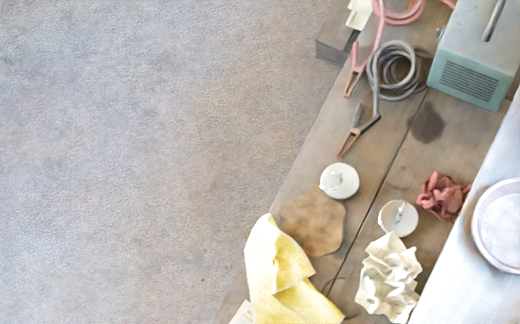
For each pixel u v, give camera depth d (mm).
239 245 3165
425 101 2321
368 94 2324
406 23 2341
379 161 2290
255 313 2210
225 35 3315
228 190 3203
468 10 2162
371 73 2304
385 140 2300
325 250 2241
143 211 3186
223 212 3187
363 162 2289
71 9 3331
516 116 1572
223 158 3225
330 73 3289
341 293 2225
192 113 3257
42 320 3111
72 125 3245
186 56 3298
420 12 2346
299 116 3257
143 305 3123
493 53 2144
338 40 3192
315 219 2256
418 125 2308
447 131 2306
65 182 3205
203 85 3277
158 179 3209
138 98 3266
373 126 2307
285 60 3297
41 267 3146
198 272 3146
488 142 2301
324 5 3340
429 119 2311
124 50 3301
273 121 3253
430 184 2249
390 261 2222
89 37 3310
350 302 2221
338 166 2269
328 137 2301
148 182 3207
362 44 2350
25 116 3251
